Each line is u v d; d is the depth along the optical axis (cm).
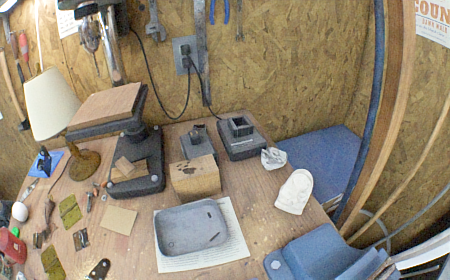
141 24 39.0
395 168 61.4
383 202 67.7
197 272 21.8
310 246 19.5
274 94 66.3
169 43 44.7
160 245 24.1
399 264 13.2
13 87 26.0
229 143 43.4
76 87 39.6
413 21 9.6
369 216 57.0
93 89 42.5
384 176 68.3
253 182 38.4
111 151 45.9
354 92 82.9
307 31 55.9
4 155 30.7
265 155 42.4
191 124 57.5
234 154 41.5
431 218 35.7
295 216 30.6
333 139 78.2
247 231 28.7
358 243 62.9
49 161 36.8
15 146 33.9
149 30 39.2
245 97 62.8
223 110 62.7
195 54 48.8
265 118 71.2
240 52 53.2
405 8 9.3
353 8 55.4
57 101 25.6
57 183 32.4
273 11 48.7
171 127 56.3
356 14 57.4
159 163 39.4
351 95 84.0
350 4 54.0
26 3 16.5
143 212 31.0
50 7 23.2
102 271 17.7
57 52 31.5
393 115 15.9
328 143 76.0
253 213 31.9
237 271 22.2
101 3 23.3
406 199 53.1
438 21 26.5
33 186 28.1
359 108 81.5
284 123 76.6
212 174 31.8
